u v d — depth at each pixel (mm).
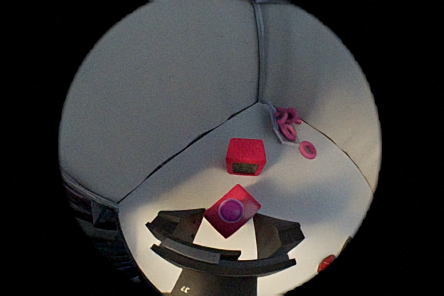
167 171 265
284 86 308
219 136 329
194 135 336
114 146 142
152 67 122
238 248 117
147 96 154
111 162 141
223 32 144
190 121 290
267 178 212
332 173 155
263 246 54
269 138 292
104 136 111
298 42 111
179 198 208
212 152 289
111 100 95
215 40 156
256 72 334
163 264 74
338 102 134
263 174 221
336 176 142
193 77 199
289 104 348
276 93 369
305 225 107
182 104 237
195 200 202
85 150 63
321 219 94
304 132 285
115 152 148
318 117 252
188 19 68
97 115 78
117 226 565
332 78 104
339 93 111
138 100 144
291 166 216
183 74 181
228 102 349
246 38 184
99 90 57
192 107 262
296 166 212
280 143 272
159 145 249
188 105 251
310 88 218
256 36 192
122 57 56
